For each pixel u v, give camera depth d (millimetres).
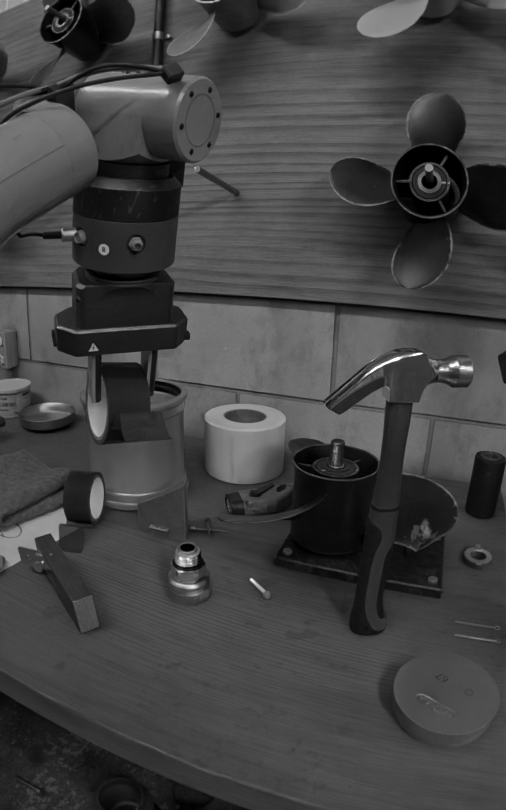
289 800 323
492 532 725
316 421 1007
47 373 1252
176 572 564
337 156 846
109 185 338
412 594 590
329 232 886
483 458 756
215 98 334
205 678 456
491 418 875
